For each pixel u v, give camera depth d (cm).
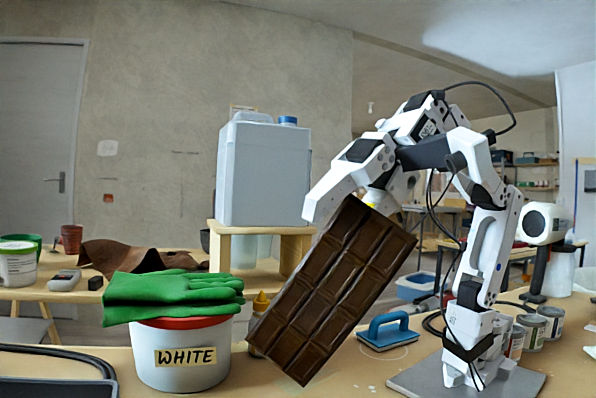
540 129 437.6
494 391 32.5
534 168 448.7
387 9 234.3
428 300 145.6
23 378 21.0
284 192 86.3
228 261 81.2
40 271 77.8
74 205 202.5
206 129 234.0
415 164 27.8
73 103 202.1
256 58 246.2
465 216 581.8
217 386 36.3
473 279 377.6
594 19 180.8
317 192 26.7
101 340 183.5
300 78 260.2
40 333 87.2
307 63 262.2
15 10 177.1
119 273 39.7
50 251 99.6
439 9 222.7
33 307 192.3
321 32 266.4
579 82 262.8
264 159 84.1
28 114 189.7
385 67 361.6
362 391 36.5
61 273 71.8
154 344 33.0
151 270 91.5
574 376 33.4
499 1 195.0
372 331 49.4
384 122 31.6
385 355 46.1
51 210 198.5
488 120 534.9
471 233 37.0
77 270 76.4
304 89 261.7
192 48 227.7
